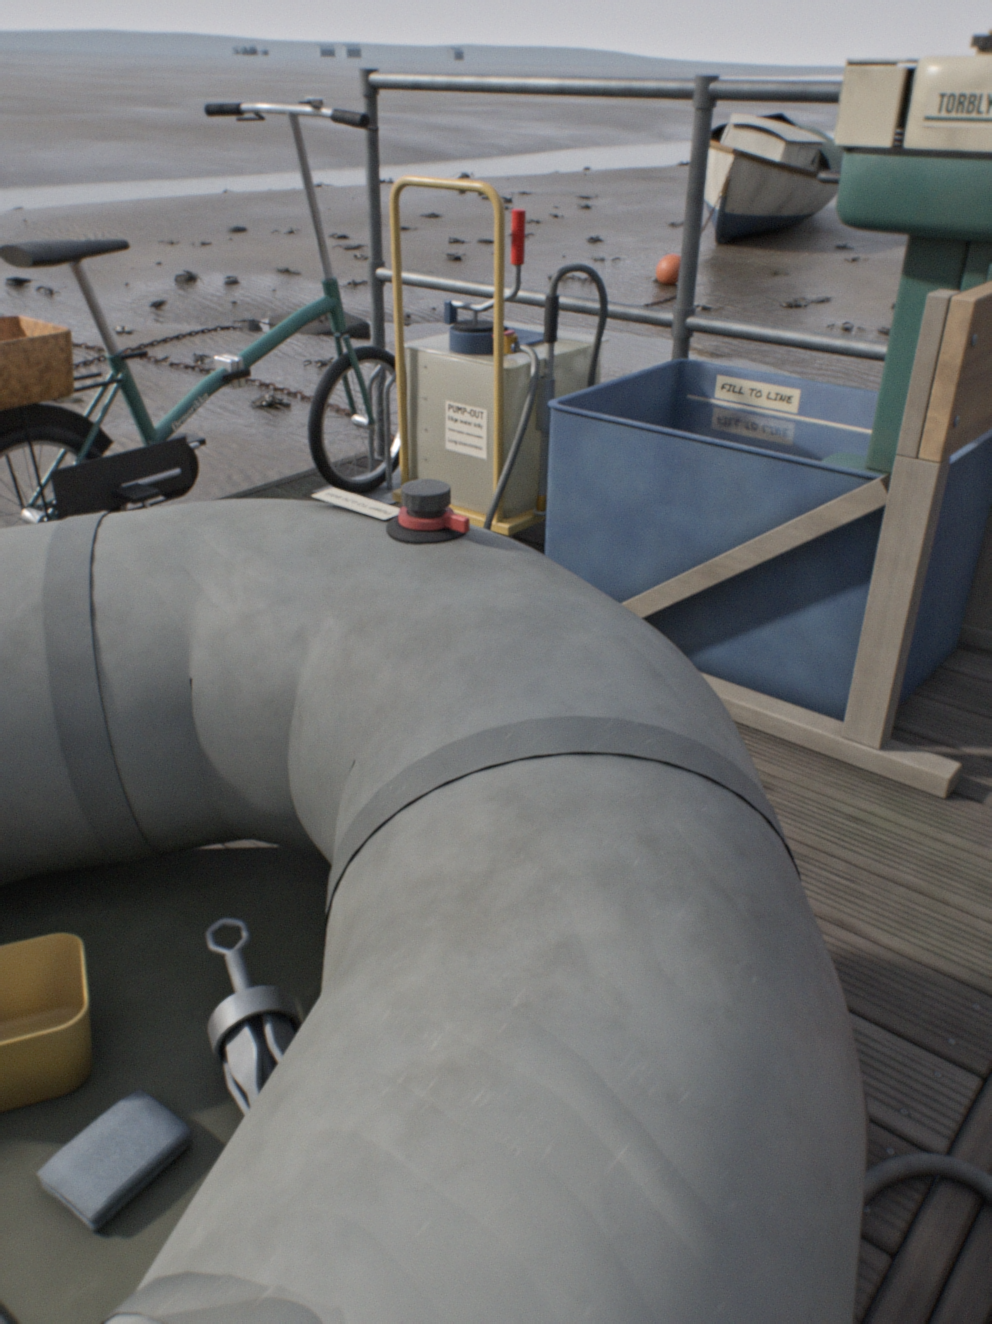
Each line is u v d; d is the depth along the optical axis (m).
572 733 0.764
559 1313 0.456
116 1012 1.035
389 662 0.907
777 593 2.031
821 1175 0.582
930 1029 1.437
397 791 0.785
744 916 0.661
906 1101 1.336
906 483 1.738
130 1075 0.971
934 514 1.753
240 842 1.758
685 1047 0.572
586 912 0.631
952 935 1.594
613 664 0.848
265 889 1.190
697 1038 0.579
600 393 2.326
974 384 1.703
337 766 0.915
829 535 1.926
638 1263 0.482
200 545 1.053
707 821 0.722
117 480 2.482
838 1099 0.626
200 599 1.020
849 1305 0.581
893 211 1.812
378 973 0.640
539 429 2.591
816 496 1.915
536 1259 0.470
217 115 2.717
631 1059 0.556
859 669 1.905
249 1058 0.909
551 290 2.458
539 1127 0.519
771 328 2.541
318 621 0.977
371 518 1.065
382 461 3.464
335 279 2.840
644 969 0.602
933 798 1.893
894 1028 1.437
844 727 1.964
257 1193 0.525
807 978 0.662
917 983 1.509
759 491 1.980
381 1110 0.536
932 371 1.654
